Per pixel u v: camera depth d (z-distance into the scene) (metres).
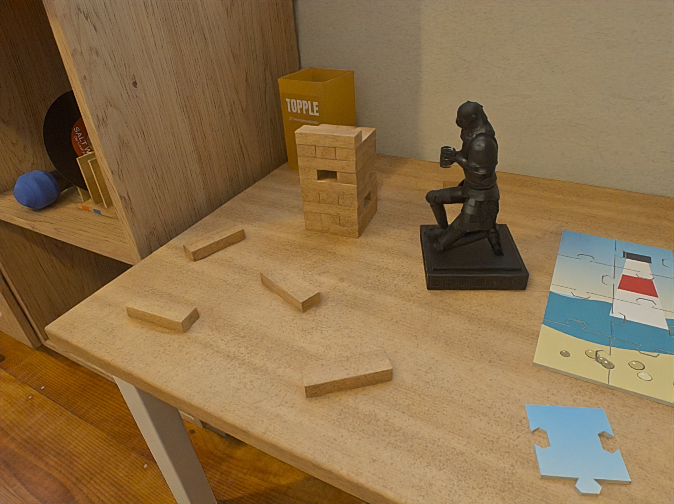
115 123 0.515
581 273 0.487
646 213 0.591
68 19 0.441
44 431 0.898
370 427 0.350
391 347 0.419
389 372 0.381
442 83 0.729
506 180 0.694
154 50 0.539
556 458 0.314
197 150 0.639
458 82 0.716
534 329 0.427
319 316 0.460
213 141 0.663
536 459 0.318
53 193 0.757
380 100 0.795
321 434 0.347
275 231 0.605
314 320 0.456
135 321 0.469
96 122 0.494
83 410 0.938
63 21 0.438
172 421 0.580
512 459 0.320
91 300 0.502
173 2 0.547
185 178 0.630
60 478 0.811
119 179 0.537
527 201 0.635
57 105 0.697
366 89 0.797
